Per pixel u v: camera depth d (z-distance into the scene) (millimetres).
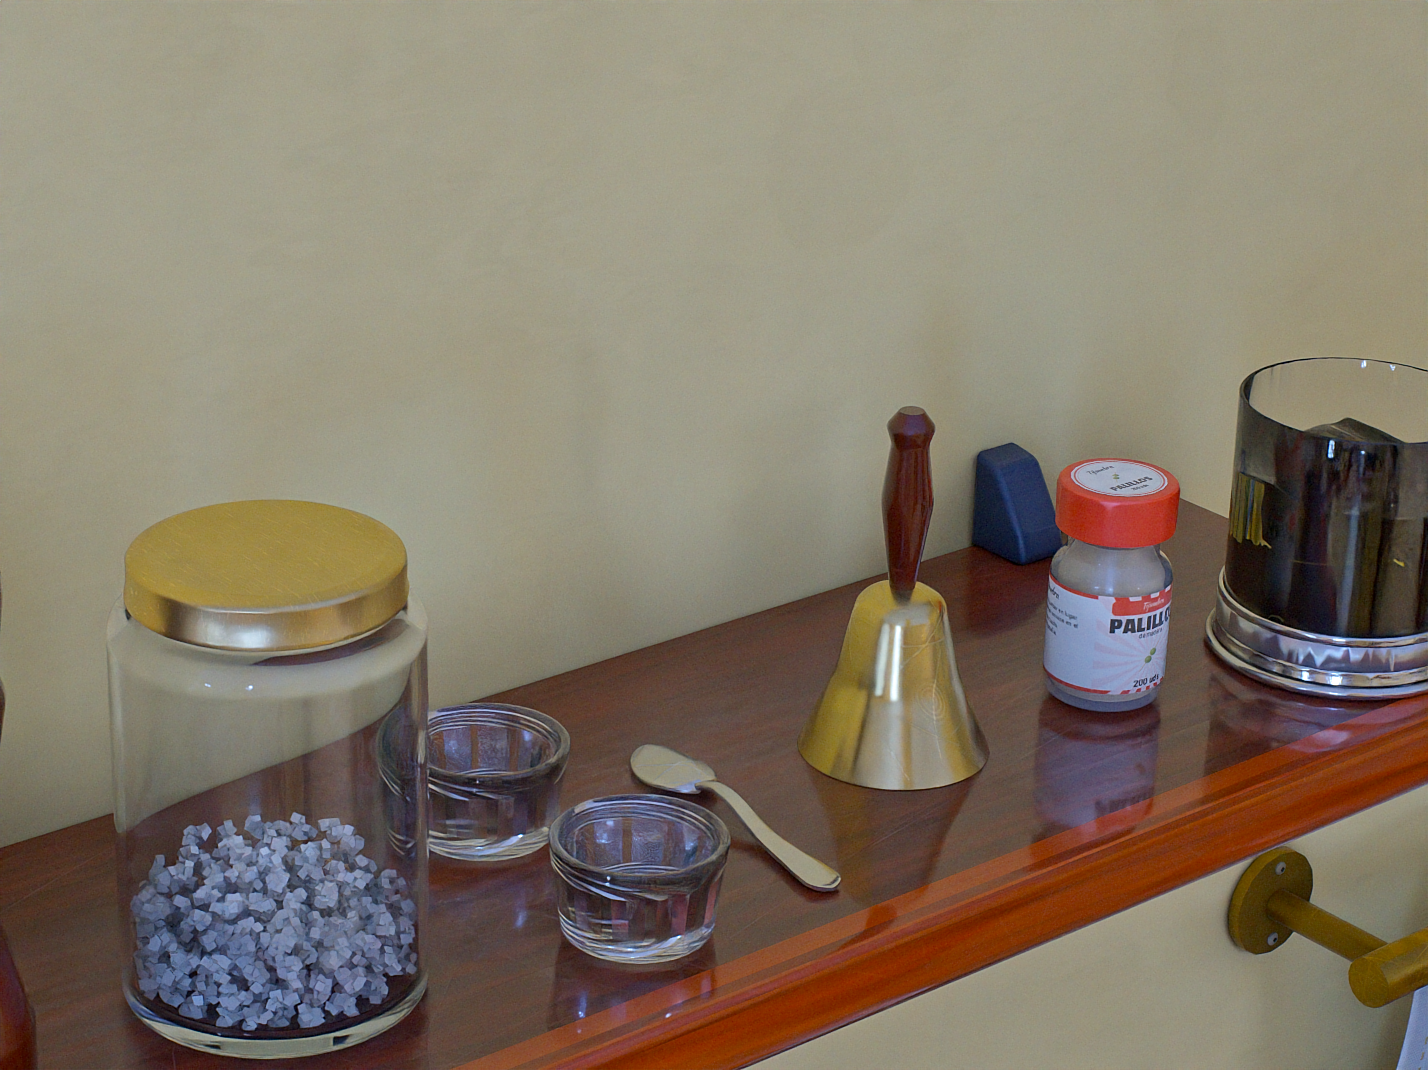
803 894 1001
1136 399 1285
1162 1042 1430
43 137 946
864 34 1134
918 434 1044
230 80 980
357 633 873
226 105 981
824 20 1121
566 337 1093
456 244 1052
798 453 1178
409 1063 908
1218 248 1287
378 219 1030
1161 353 1285
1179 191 1262
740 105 1109
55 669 1006
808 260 1151
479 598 1105
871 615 1064
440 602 1094
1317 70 1291
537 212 1069
